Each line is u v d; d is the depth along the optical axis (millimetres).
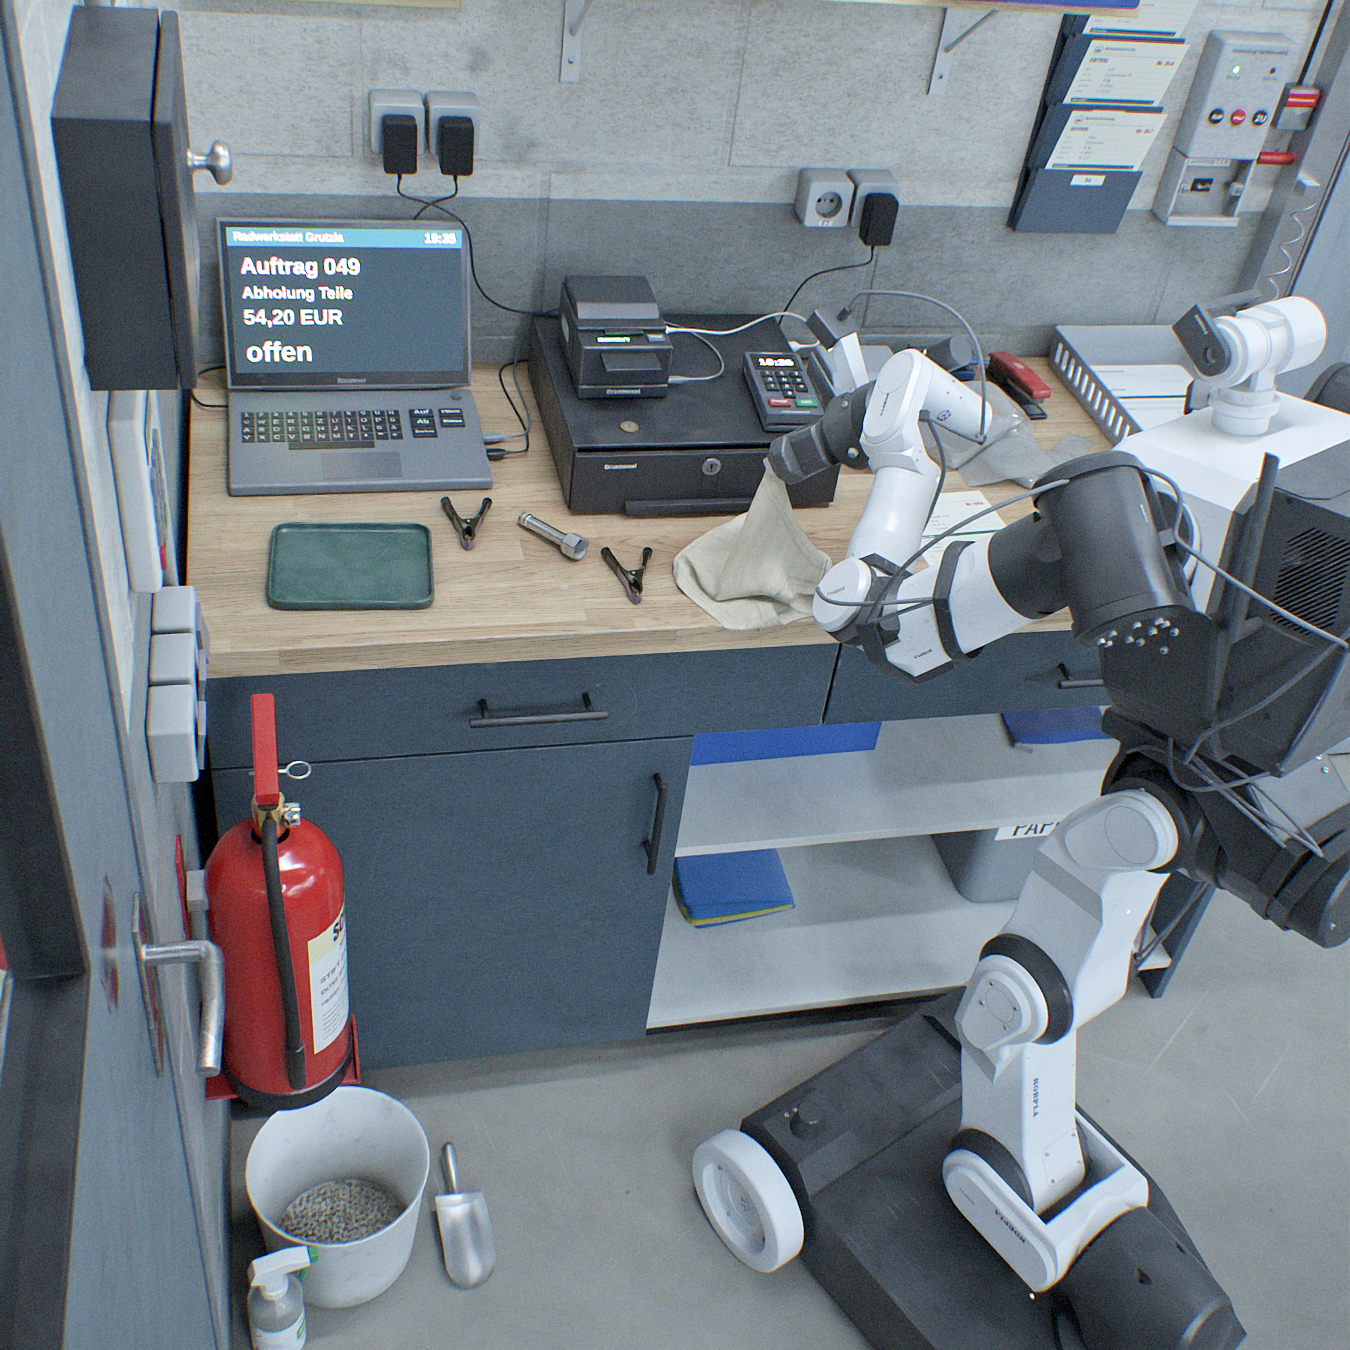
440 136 1945
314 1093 1804
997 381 2368
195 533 1845
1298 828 1475
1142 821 1581
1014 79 2149
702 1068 2477
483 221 2109
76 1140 845
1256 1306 2269
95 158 998
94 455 1104
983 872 2615
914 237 2277
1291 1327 2250
